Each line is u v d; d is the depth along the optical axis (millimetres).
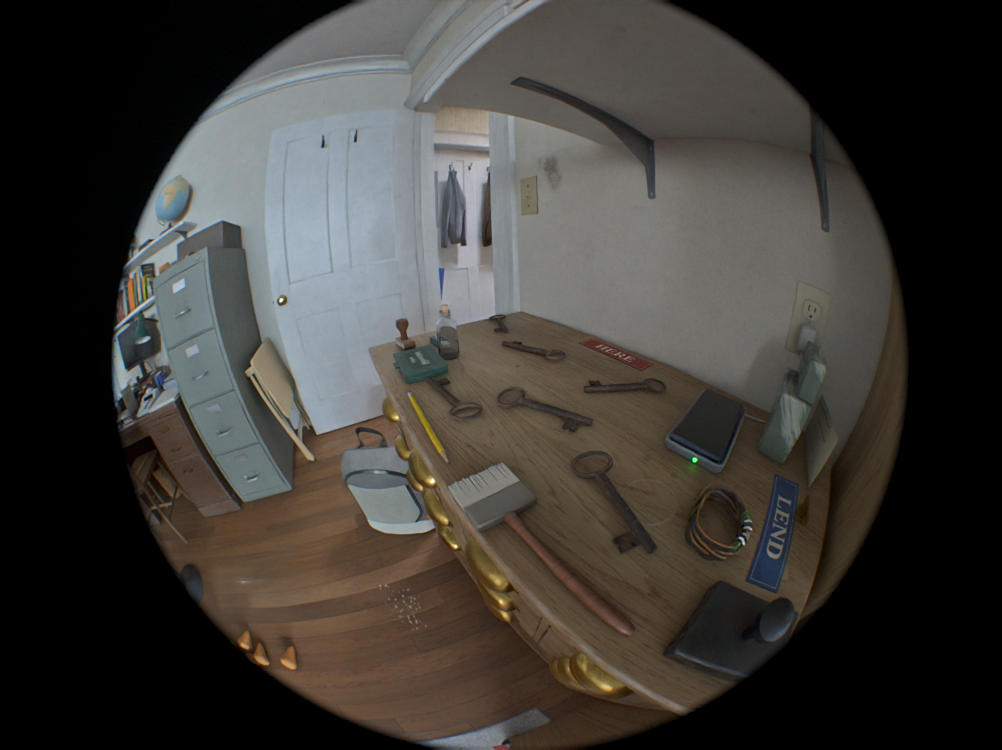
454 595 735
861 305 129
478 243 2589
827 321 199
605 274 569
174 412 518
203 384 666
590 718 134
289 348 1282
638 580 148
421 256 1607
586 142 466
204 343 638
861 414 133
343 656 372
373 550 876
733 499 180
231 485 822
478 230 2534
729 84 92
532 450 300
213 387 709
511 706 296
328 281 1302
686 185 342
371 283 1455
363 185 1197
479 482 247
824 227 154
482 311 2897
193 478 603
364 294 1454
